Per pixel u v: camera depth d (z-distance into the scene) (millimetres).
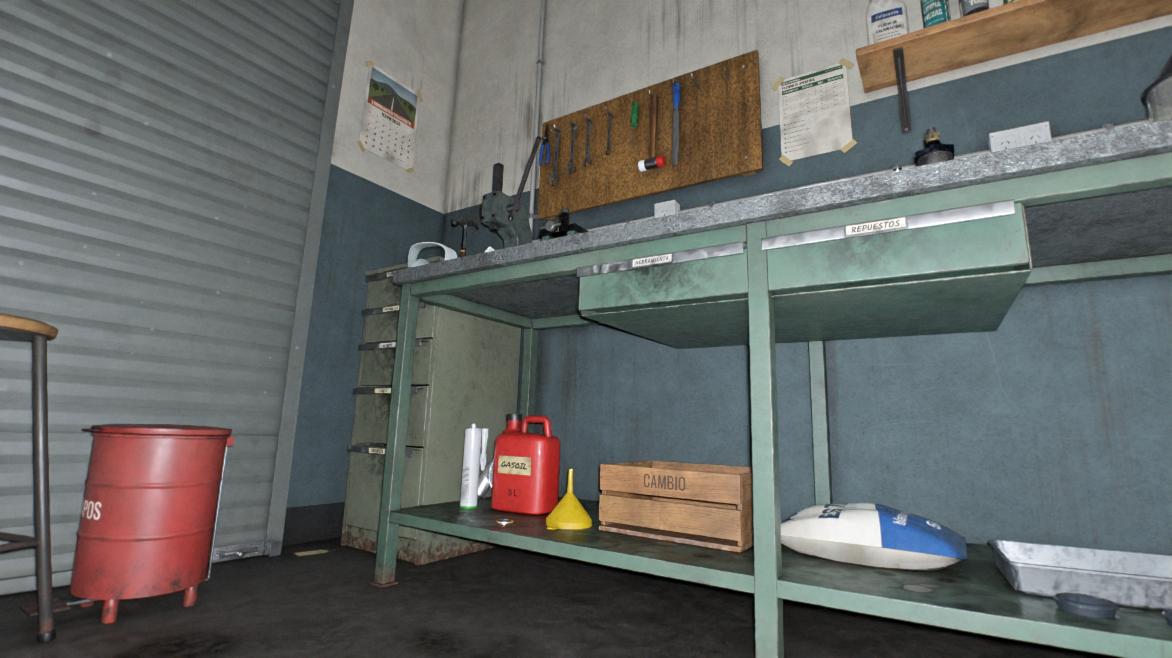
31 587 1248
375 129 2309
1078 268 1215
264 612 1215
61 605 1086
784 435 1576
